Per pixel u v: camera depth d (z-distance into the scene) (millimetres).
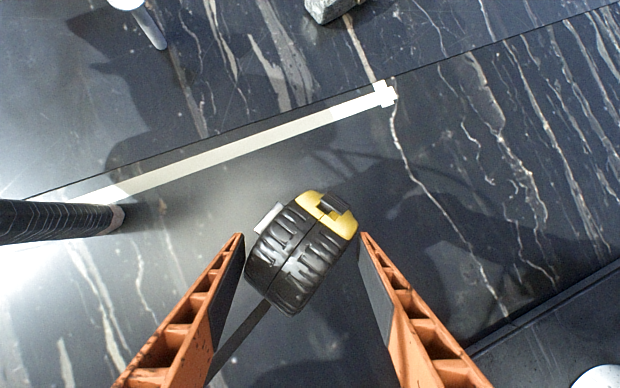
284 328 288
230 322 280
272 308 288
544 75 383
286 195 306
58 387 251
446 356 75
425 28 360
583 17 408
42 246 264
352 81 334
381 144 332
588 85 393
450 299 319
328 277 301
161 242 280
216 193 295
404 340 80
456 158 345
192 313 92
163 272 277
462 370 67
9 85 275
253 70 316
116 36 298
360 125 331
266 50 322
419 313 89
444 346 76
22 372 249
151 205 283
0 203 155
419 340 74
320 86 326
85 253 269
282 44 326
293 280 116
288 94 319
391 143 334
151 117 292
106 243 272
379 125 334
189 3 315
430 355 83
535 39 389
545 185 360
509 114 366
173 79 301
